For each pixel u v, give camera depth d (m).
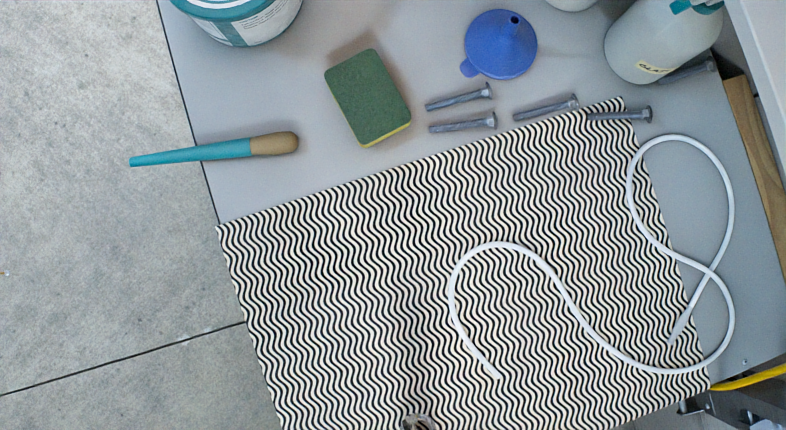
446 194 0.794
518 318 0.789
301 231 0.791
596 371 0.787
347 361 0.785
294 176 0.795
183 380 1.652
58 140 1.674
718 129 0.802
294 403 0.782
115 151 1.675
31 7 1.689
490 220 0.794
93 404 1.647
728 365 0.790
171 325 1.658
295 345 0.785
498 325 0.789
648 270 0.793
